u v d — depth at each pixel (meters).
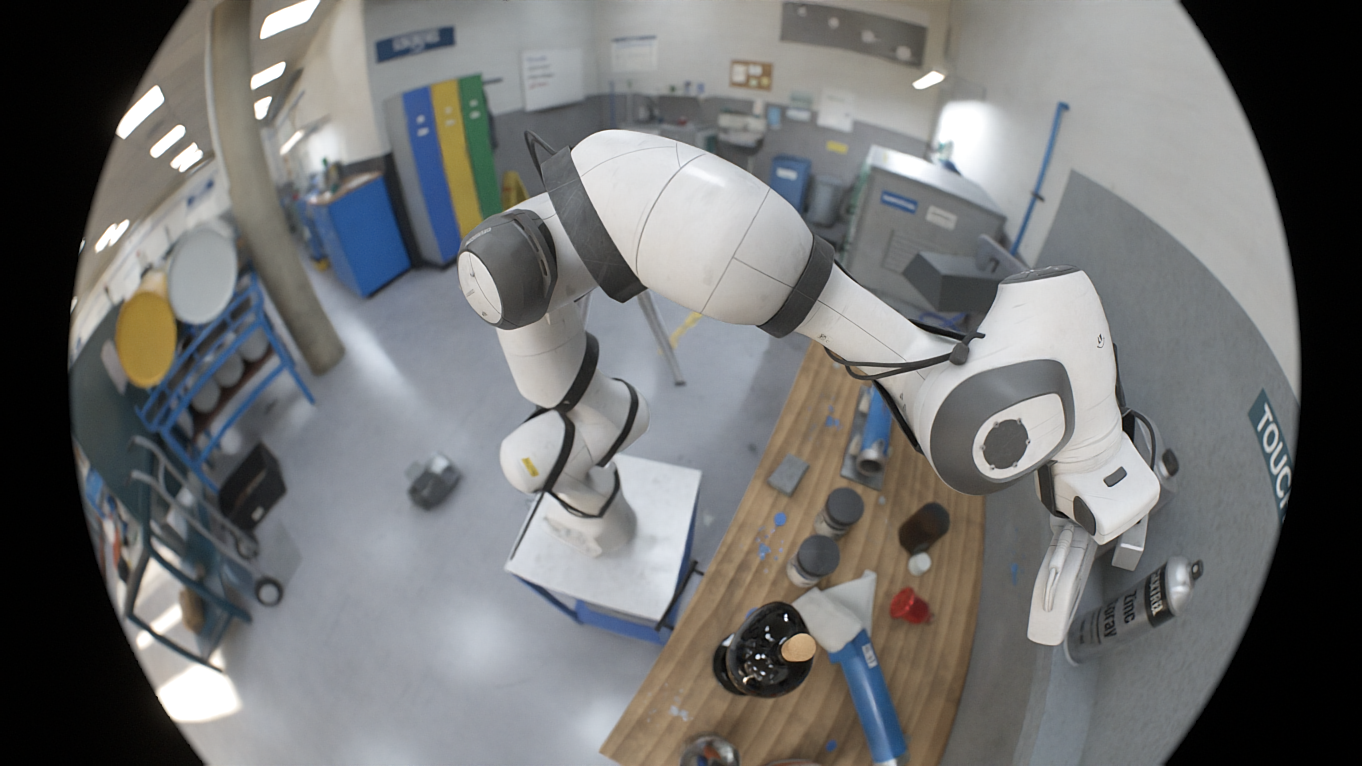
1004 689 0.303
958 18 1.639
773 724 0.418
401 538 1.392
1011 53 0.786
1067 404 0.149
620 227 0.232
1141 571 0.164
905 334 0.293
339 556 1.239
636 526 0.812
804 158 3.913
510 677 1.049
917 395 0.246
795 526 0.681
